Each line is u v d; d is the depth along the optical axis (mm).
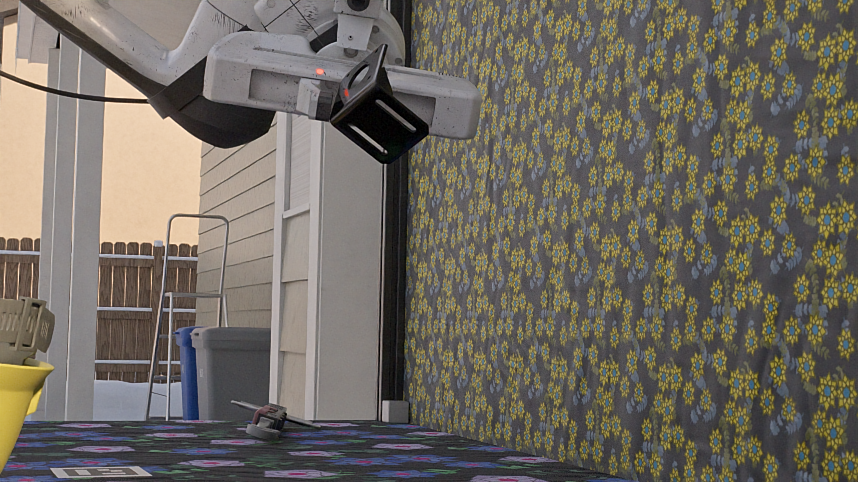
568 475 1447
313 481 1342
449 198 2048
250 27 1077
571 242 1595
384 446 1758
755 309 1196
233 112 1100
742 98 1232
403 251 2256
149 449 1651
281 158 3470
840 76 1087
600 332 1506
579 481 1391
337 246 3034
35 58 11846
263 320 8918
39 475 1348
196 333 7037
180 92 1092
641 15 1440
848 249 1067
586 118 1567
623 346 1448
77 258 6169
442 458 1610
